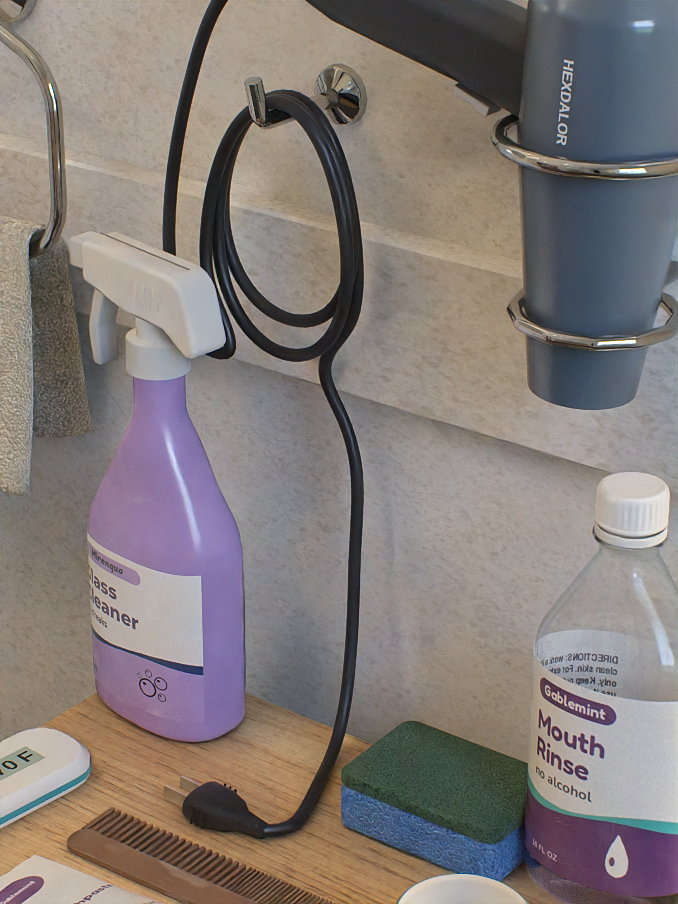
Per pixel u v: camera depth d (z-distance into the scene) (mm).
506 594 1140
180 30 1146
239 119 1069
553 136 896
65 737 1147
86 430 1268
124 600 1154
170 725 1167
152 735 1180
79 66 1200
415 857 1080
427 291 1079
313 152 1119
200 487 1126
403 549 1173
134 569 1140
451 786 1079
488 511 1128
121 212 1191
